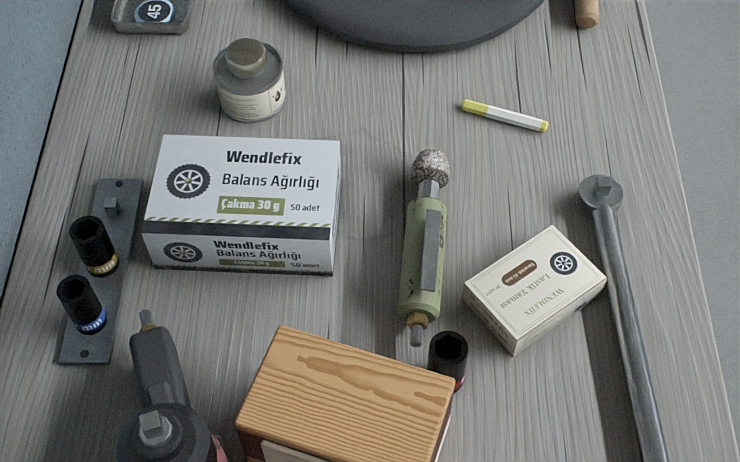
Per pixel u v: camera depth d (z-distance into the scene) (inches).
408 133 37.86
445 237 35.06
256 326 33.01
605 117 38.29
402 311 32.21
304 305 33.47
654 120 38.19
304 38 40.85
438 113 38.44
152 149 37.45
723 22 91.08
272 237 32.17
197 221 32.55
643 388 30.65
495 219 35.51
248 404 27.59
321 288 33.86
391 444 26.89
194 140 34.56
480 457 30.33
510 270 32.77
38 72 37.32
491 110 37.99
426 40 39.51
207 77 39.59
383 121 38.21
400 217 35.57
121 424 31.00
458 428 30.88
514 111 38.49
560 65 39.91
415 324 32.03
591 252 34.67
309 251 32.74
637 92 39.04
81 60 40.16
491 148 37.41
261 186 33.38
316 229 32.34
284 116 38.38
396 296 33.66
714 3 92.55
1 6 33.73
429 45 39.55
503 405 31.32
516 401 31.40
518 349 31.99
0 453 30.46
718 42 89.58
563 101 38.78
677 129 83.63
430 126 38.06
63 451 30.49
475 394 31.55
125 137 37.79
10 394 31.61
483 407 31.29
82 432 30.85
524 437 30.70
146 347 30.29
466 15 40.07
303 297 33.65
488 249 34.76
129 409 31.29
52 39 38.84
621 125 38.05
